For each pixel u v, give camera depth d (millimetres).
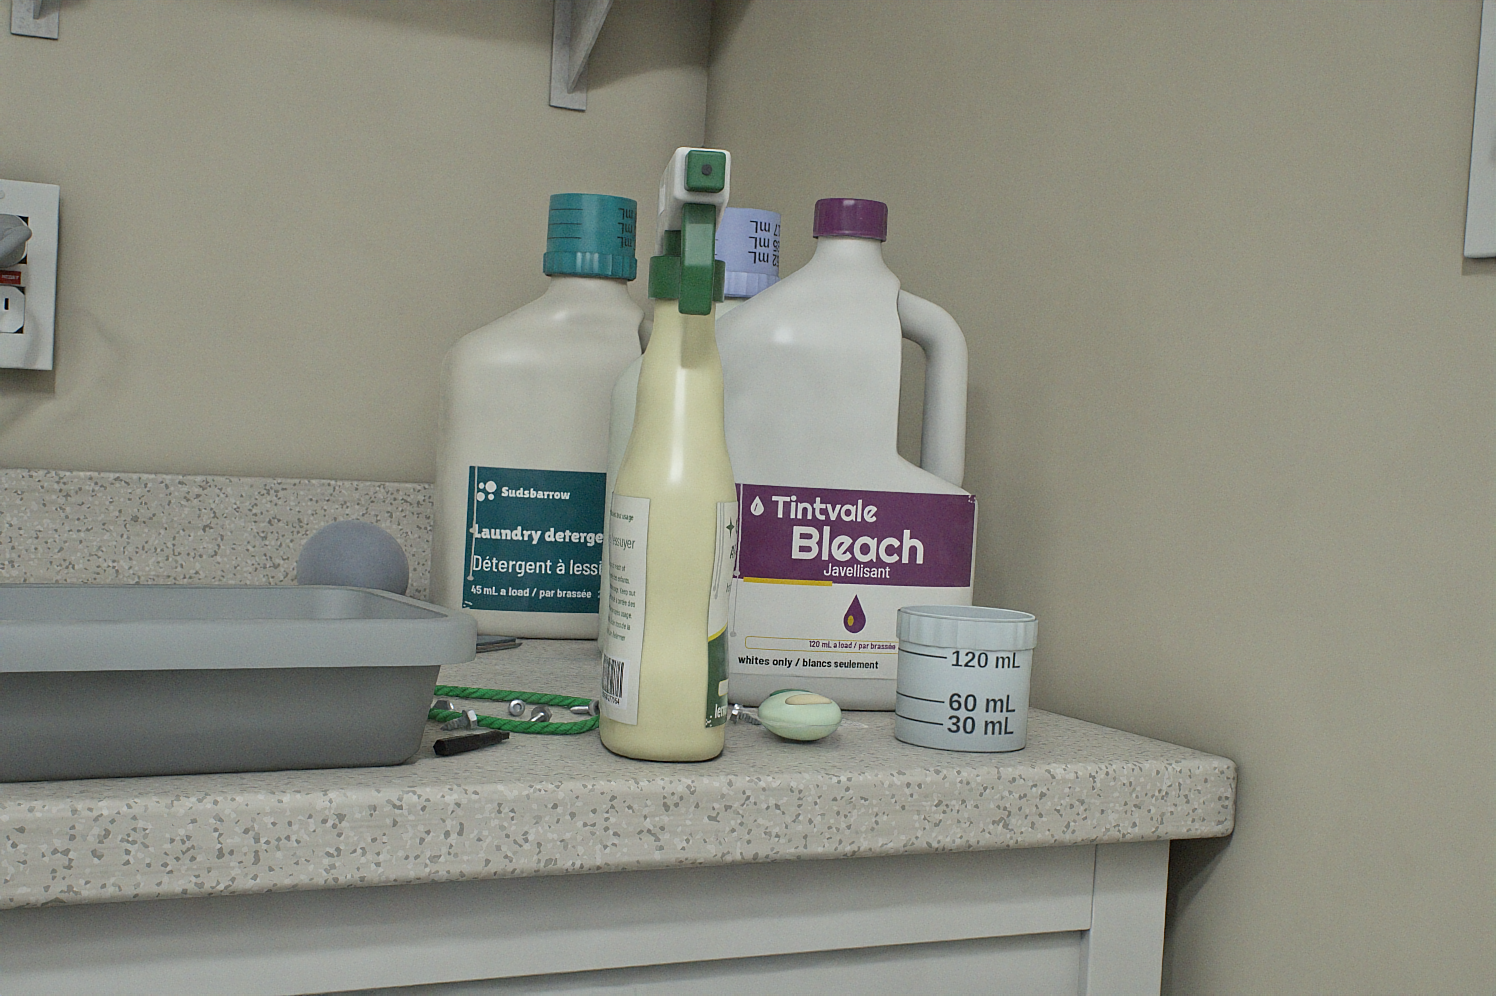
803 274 1074
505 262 1444
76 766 759
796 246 1382
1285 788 954
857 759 910
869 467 1051
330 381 1391
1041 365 1132
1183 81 1034
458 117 1422
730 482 882
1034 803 920
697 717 870
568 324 1310
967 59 1207
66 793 739
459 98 1421
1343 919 919
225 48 1345
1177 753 983
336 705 806
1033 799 920
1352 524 921
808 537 1045
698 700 870
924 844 894
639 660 868
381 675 813
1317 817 935
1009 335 1160
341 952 800
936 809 896
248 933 782
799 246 1378
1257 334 980
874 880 913
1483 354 859
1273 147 975
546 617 1299
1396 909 892
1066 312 1113
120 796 739
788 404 1041
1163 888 990
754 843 854
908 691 961
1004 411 1162
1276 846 958
